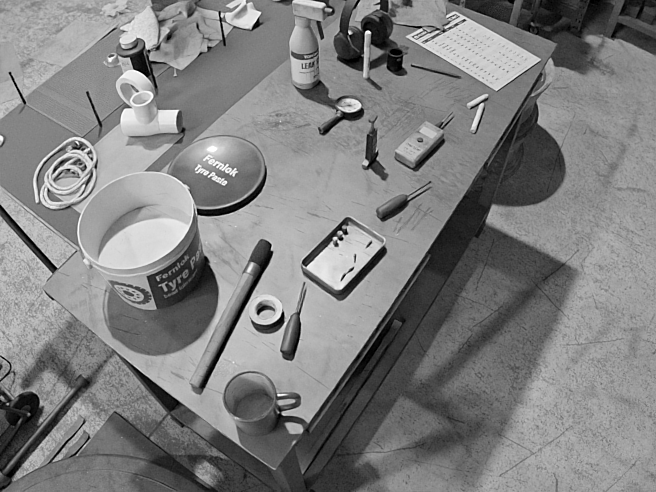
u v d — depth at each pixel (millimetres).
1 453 1607
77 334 1933
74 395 1766
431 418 1743
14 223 1473
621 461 1614
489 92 1319
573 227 2184
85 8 3315
